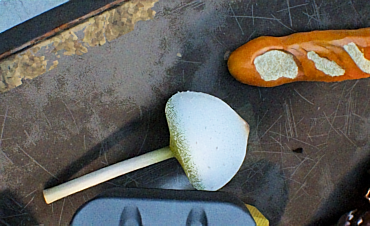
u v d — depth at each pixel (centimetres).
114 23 37.9
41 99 38.0
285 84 46.7
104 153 42.0
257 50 41.4
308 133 50.3
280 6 43.1
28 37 36.6
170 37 40.2
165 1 38.8
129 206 14.4
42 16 38.7
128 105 41.1
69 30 36.7
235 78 42.5
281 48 41.9
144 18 38.7
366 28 46.5
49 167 40.5
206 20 40.8
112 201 14.4
